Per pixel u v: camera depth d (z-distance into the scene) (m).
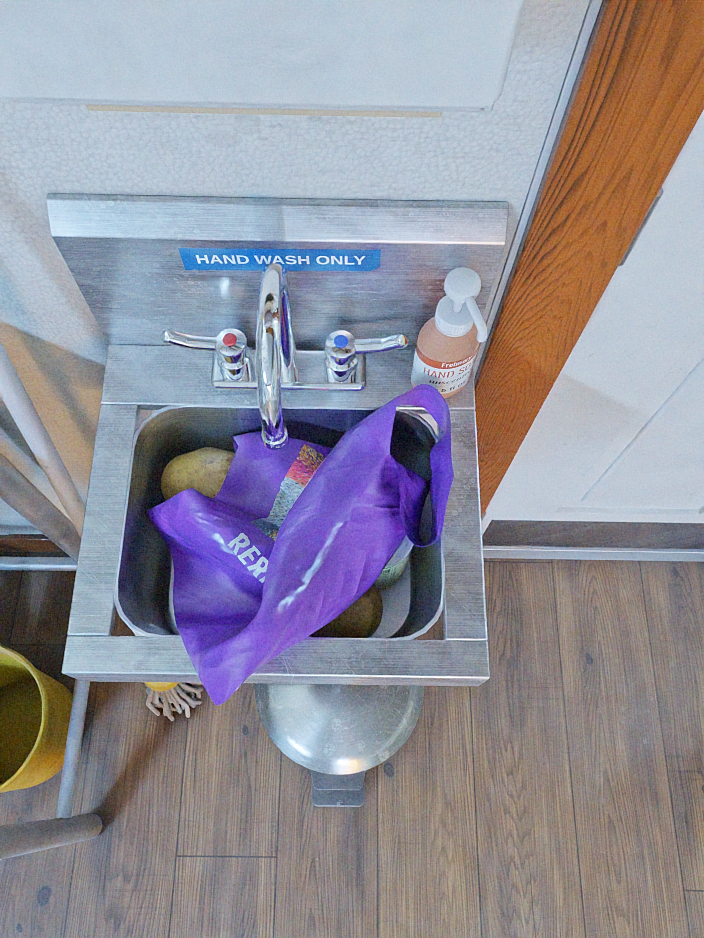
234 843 1.416
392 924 1.372
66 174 0.620
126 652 0.692
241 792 1.447
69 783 1.254
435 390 0.732
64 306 0.791
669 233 0.684
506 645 1.550
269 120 0.566
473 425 0.776
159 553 0.838
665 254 0.711
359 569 0.714
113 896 1.384
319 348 0.807
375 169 0.609
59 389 0.960
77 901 1.381
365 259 0.669
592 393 0.962
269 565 0.674
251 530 0.724
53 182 0.628
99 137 0.584
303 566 0.666
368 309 0.741
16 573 1.593
